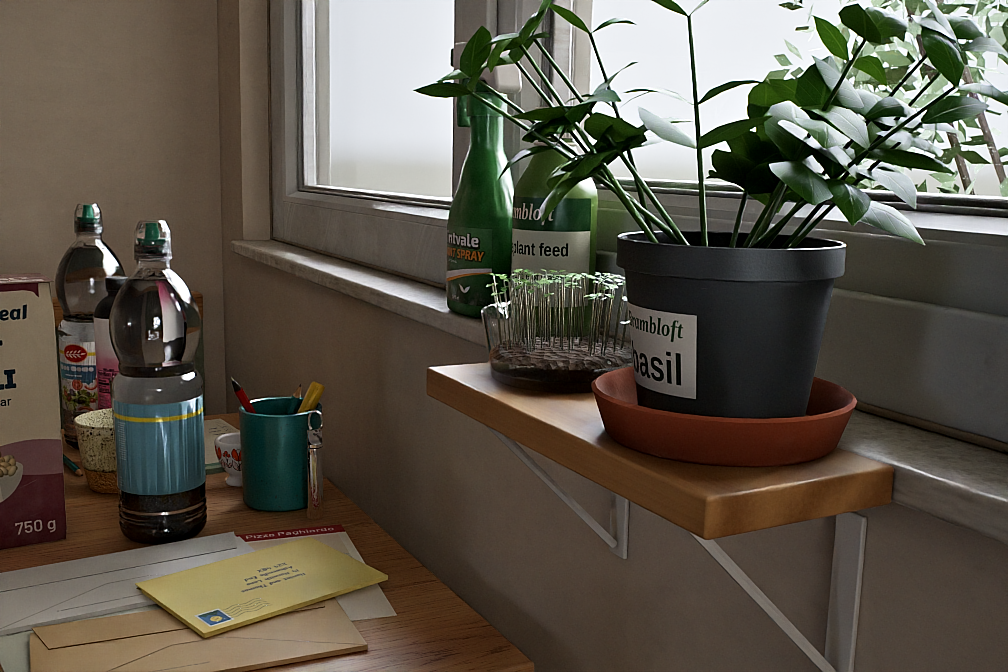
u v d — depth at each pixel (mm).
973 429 492
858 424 525
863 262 563
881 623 492
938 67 364
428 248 1061
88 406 1197
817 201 393
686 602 631
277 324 1429
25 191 1557
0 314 871
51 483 915
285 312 1389
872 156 431
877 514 491
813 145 414
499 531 854
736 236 509
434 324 896
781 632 556
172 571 856
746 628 582
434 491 971
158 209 1653
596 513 717
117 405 909
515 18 894
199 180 1676
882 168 426
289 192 1525
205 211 1688
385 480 1086
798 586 542
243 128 1549
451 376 622
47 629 742
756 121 417
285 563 868
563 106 453
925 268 527
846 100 418
